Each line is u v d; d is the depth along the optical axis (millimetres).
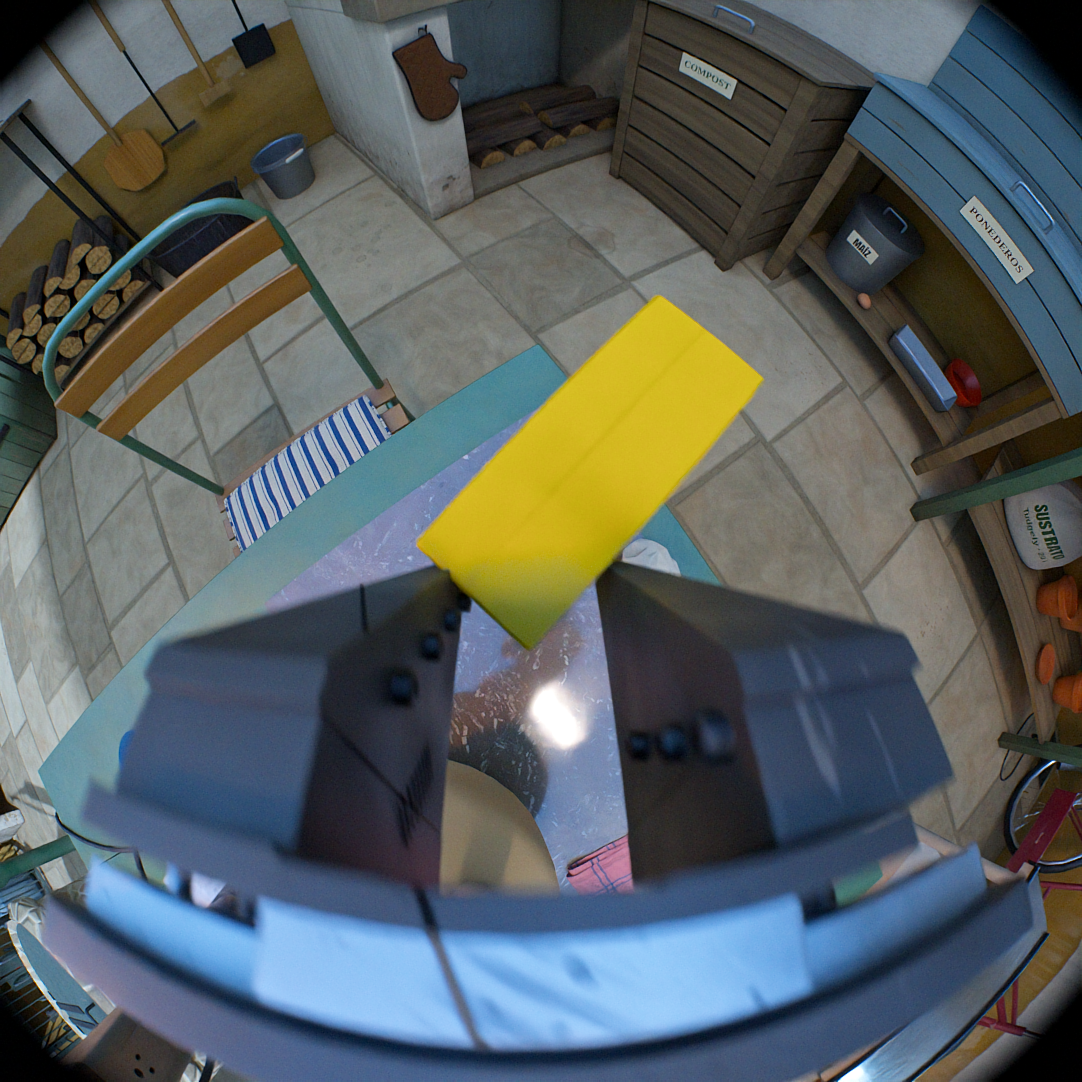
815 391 1196
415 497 382
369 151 1256
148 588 1122
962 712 1046
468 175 1161
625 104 969
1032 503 762
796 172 825
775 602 62
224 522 676
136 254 263
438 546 110
